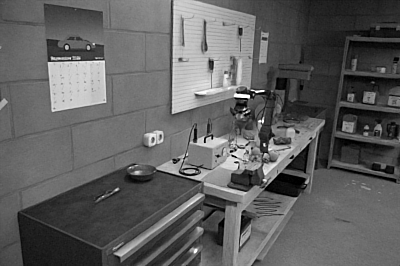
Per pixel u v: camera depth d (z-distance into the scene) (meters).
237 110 1.948
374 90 4.332
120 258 1.131
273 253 2.728
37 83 1.295
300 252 2.757
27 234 1.301
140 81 1.823
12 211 1.291
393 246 2.899
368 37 4.109
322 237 2.990
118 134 1.739
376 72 4.273
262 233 2.560
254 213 2.760
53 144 1.403
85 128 1.540
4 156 1.228
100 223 1.266
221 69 2.599
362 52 4.571
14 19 1.179
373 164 4.408
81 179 1.569
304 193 3.874
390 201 3.767
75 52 1.423
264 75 3.557
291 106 4.464
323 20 4.728
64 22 1.354
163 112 2.057
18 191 1.299
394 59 4.145
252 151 2.236
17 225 1.319
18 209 1.311
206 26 2.262
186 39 2.106
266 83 3.656
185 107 2.227
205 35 2.264
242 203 1.751
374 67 4.331
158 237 1.381
